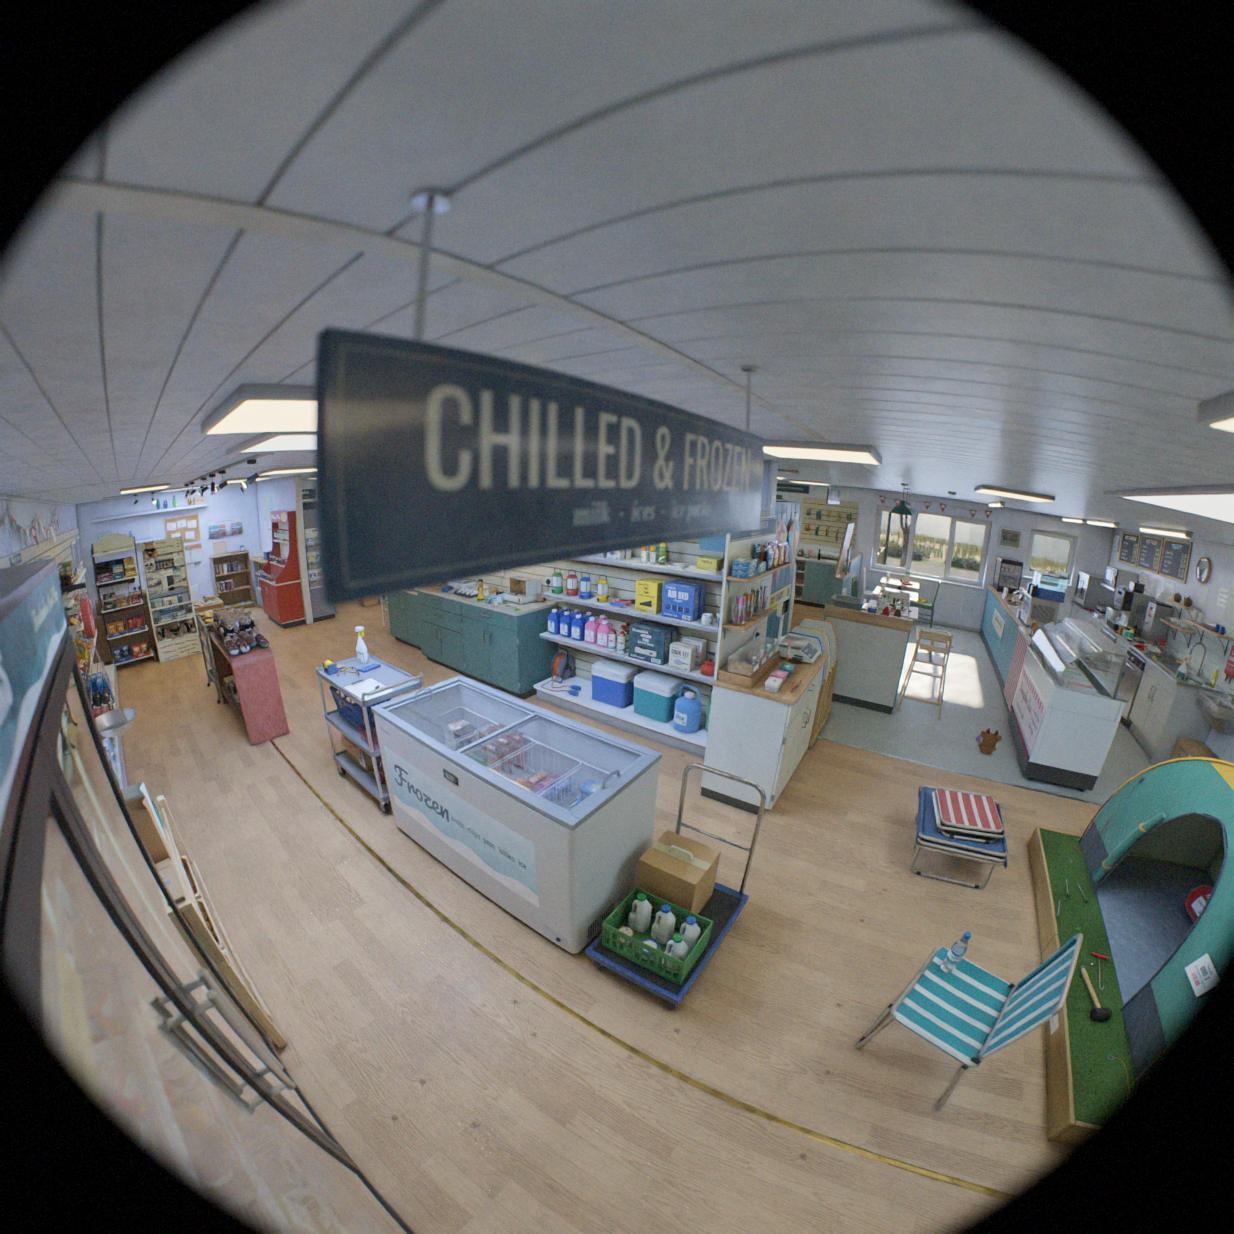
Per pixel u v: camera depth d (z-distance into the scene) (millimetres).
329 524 288
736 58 141
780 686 2967
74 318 282
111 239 195
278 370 728
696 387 1070
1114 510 2467
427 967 1832
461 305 541
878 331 538
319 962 1722
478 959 1921
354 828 2727
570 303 546
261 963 1614
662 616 3939
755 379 932
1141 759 3040
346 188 246
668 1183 939
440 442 347
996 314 378
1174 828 1599
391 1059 1335
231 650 3306
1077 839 2129
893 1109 1077
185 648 5192
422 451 336
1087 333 332
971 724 4171
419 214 307
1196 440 488
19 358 303
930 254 305
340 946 1845
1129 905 1498
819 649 3794
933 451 1667
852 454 1969
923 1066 1222
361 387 283
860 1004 1605
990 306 365
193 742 3342
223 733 3575
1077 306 289
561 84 169
